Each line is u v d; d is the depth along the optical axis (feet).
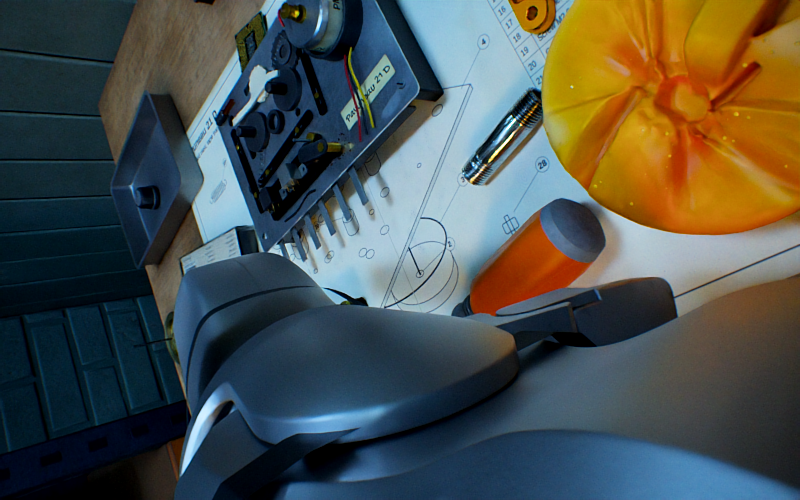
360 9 0.945
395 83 0.911
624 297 0.509
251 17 1.341
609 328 0.496
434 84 0.936
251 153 1.308
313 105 1.069
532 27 0.790
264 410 0.214
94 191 2.834
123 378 3.959
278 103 1.130
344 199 1.157
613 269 0.764
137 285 4.098
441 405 0.194
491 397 0.206
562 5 0.780
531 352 0.254
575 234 0.691
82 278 3.641
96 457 2.182
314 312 0.334
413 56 0.940
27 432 3.473
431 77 0.941
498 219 0.892
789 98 0.478
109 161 2.670
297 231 1.199
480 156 0.851
